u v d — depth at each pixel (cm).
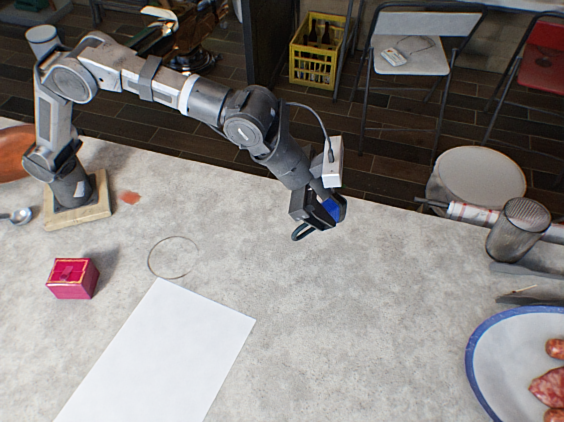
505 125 246.2
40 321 78.5
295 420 68.1
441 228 90.8
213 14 282.7
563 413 65.4
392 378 72.0
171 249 87.9
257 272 84.5
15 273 84.7
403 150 234.1
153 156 104.4
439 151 233.5
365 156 231.4
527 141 237.9
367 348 75.1
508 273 83.9
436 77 274.7
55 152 80.0
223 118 60.6
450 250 87.4
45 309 79.9
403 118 250.4
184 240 89.3
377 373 72.5
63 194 88.9
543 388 69.3
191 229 91.0
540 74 199.3
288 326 77.7
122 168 102.0
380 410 68.9
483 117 250.5
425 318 78.5
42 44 255.8
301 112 254.1
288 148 63.3
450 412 68.7
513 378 71.6
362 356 74.2
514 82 271.1
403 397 70.1
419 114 252.5
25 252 87.7
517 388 70.6
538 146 235.5
